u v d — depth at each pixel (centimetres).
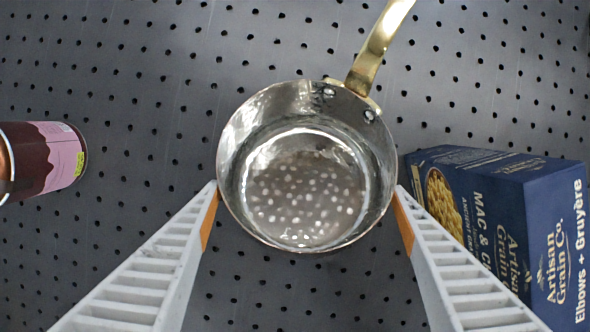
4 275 38.2
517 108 37.6
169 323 12.0
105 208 37.7
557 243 17.3
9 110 36.5
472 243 24.6
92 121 36.9
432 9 36.5
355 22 36.5
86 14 35.8
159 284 13.4
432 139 37.7
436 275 13.9
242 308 38.9
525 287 18.1
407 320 39.5
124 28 36.1
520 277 18.6
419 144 37.7
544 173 17.4
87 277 38.4
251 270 38.6
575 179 17.0
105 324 11.0
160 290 12.7
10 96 36.3
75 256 38.1
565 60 37.2
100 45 37.0
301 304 39.0
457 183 25.4
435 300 13.3
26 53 35.9
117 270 13.5
